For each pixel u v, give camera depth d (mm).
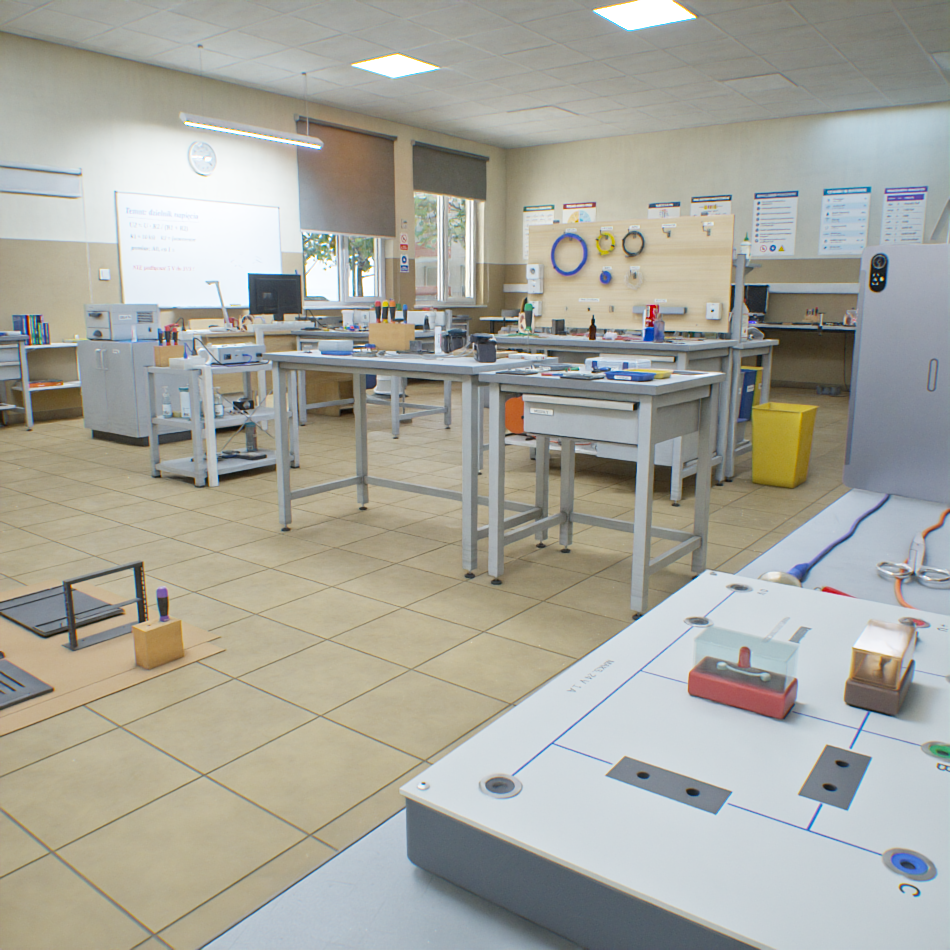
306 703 2062
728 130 9536
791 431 4369
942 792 288
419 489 3721
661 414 2626
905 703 354
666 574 3047
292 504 4057
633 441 2531
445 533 3570
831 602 474
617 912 246
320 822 1588
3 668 2199
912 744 320
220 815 1605
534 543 3429
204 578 2978
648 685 372
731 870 249
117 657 2304
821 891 240
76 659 2286
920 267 817
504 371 2771
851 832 267
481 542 3441
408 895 287
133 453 5370
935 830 267
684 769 305
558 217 11058
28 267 6557
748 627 438
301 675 2216
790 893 239
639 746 321
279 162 8385
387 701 2076
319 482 4544
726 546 3395
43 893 1376
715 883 244
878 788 291
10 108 6275
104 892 1384
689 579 2993
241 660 2305
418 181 10032
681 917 234
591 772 303
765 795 288
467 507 2946
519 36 6414
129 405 5539
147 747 1847
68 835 1533
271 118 8232
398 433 5964
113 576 2990
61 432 6207
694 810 280
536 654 2357
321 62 7135
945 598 577
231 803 1645
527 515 3255
